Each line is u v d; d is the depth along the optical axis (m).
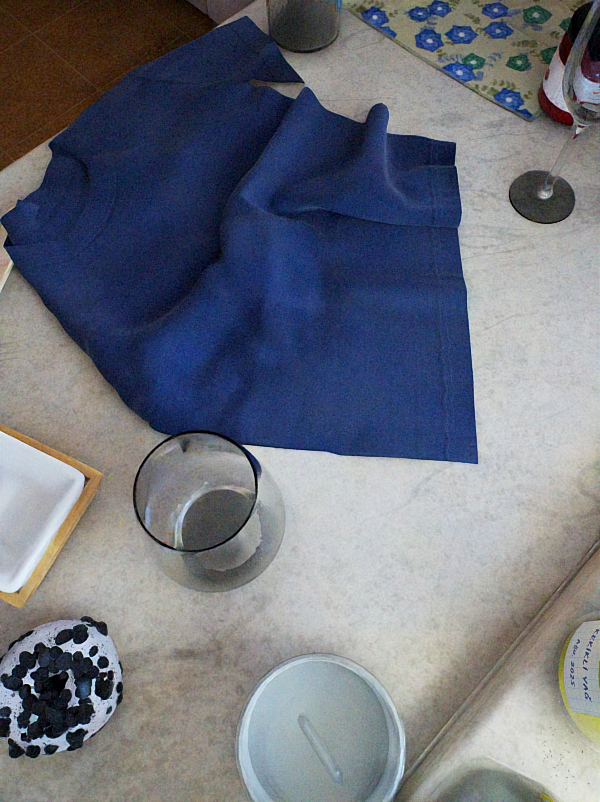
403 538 0.440
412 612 0.421
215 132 0.576
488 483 0.454
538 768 0.352
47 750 0.369
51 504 0.427
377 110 0.548
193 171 0.555
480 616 0.420
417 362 0.487
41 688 0.382
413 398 0.476
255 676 0.407
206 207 0.543
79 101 1.802
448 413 0.472
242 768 0.328
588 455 0.462
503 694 0.368
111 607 0.424
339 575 0.431
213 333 0.489
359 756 0.356
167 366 0.468
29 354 0.495
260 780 0.352
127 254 0.525
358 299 0.507
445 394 0.476
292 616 0.421
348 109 0.589
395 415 0.471
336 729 0.361
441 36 0.623
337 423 0.469
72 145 0.571
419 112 0.587
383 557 0.435
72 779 0.386
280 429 0.467
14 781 0.386
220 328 0.491
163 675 0.408
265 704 0.366
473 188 0.554
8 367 0.491
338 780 0.352
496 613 0.421
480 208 0.546
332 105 0.591
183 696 0.403
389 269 0.516
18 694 0.376
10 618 0.421
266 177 0.538
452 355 0.490
